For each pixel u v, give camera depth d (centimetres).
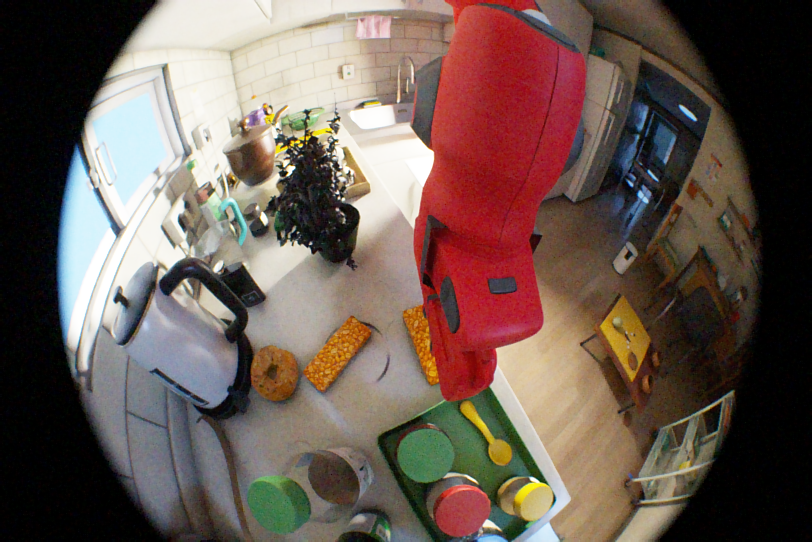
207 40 25.5
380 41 94.7
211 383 19.6
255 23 36.1
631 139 194.0
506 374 108.1
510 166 9.2
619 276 149.8
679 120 143.2
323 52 86.7
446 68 8.8
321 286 39.2
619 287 142.1
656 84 110.6
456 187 11.9
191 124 36.9
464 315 12.2
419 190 127.9
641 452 55.1
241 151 39.5
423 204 14.9
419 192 129.0
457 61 7.8
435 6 66.3
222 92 57.5
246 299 33.9
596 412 85.4
